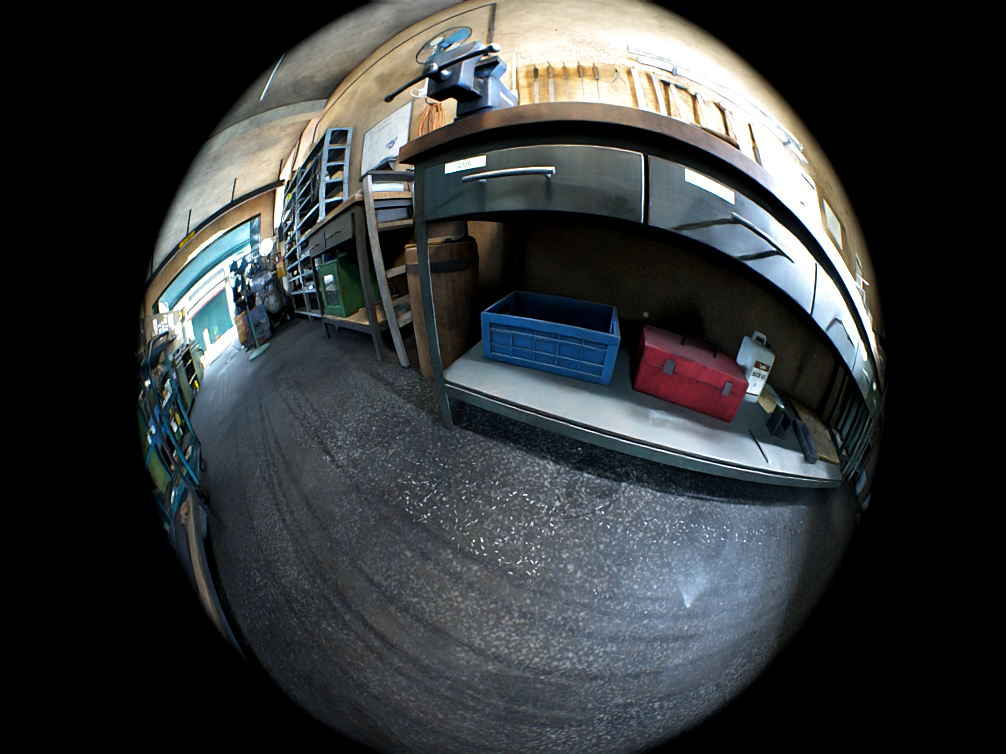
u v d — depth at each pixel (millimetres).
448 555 453
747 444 407
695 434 479
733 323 713
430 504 568
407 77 499
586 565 428
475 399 661
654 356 561
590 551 457
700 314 800
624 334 987
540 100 545
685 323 861
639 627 251
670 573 349
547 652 246
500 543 489
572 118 205
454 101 656
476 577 412
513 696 136
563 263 1008
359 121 800
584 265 970
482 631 296
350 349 1346
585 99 469
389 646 208
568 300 846
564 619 317
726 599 182
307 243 1846
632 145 211
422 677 155
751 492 439
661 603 286
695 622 184
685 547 396
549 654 241
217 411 616
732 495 470
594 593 362
